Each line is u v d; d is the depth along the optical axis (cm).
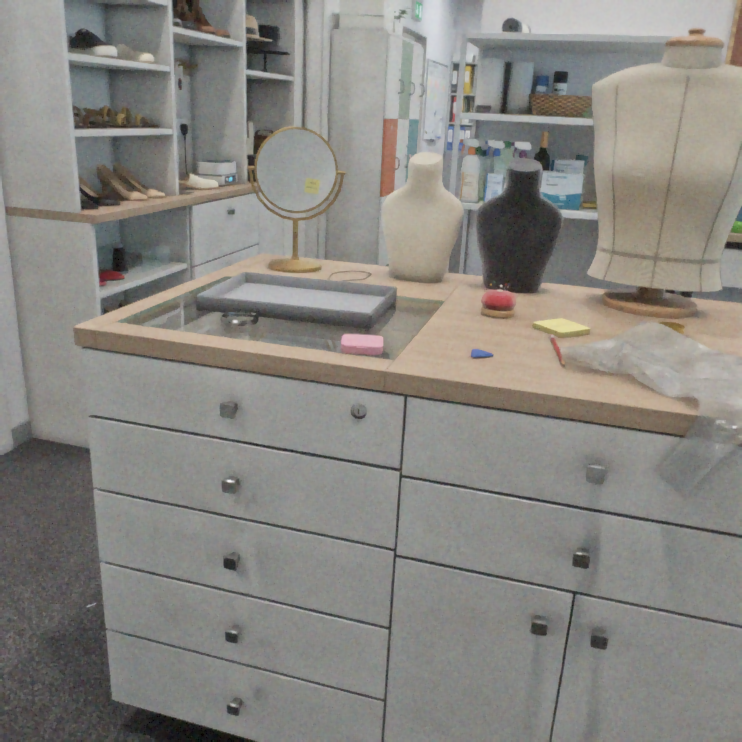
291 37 408.3
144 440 131.2
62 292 264.6
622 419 105.5
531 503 113.7
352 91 549.0
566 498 111.8
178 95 355.8
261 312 138.8
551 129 345.5
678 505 107.2
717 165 138.5
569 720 124.0
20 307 272.0
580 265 359.3
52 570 209.6
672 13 317.5
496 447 112.5
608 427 106.6
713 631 111.7
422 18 796.5
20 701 163.8
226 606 137.8
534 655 122.0
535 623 117.2
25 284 268.2
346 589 128.7
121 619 146.7
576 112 299.1
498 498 115.0
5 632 184.6
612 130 147.7
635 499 108.8
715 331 144.8
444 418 113.4
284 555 130.3
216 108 365.0
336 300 151.3
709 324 149.7
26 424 285.7
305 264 181.0
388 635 129.4
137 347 125.3
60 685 168.8
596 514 111.2
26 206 257.7
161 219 317.7
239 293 153.0
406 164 628.0
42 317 270.6
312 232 573.2
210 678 144.8
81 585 203.7
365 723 137.0
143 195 291.0
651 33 322.1
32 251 262.8
